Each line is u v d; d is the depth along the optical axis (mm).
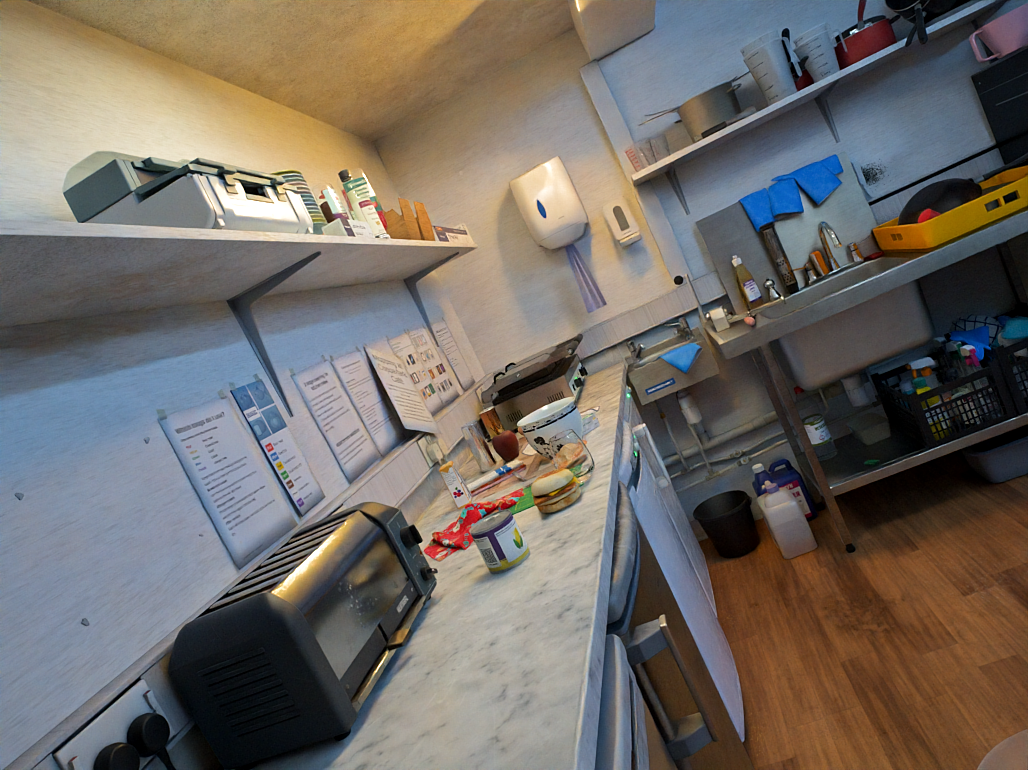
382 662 999
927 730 1600
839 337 2385
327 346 1858
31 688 801
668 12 2738
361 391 1930
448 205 3042
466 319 3133
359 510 1191
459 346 2983
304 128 2354
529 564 1203
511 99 2907
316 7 1789
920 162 2693
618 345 3041
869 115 2690
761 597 2472
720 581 2716
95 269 916
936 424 2374
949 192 2330
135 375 1166
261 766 929
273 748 906
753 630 2305
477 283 3091
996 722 1532
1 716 758
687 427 3062
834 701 1828
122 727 829
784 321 2332
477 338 3142
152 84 1581
